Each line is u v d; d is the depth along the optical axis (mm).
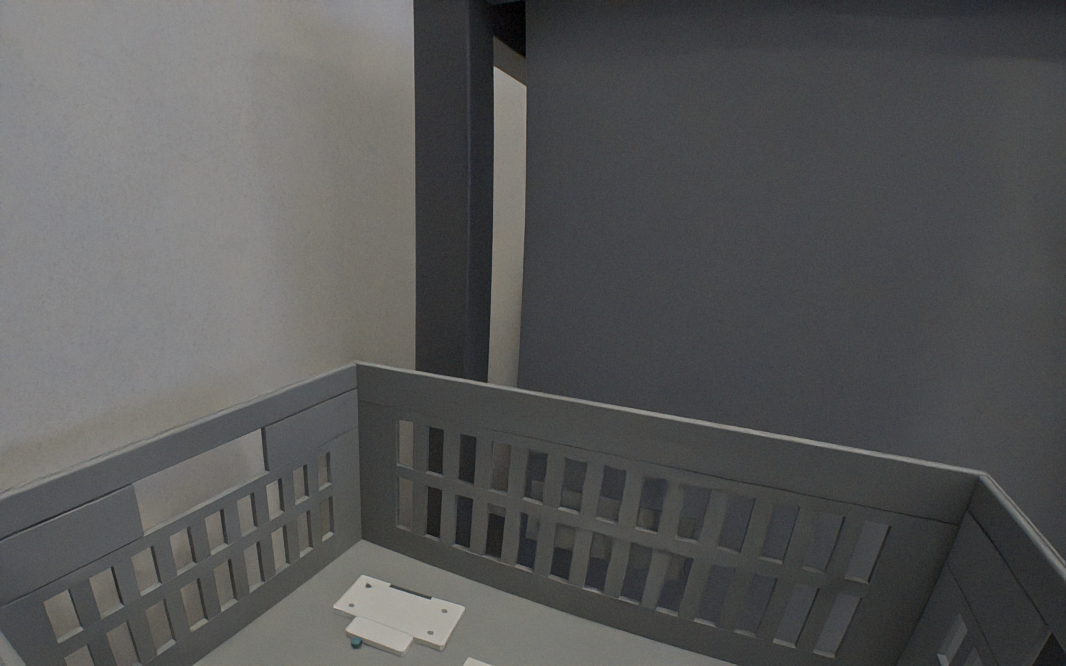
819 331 320
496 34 411
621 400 420
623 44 348
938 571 205
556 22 371
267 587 357
